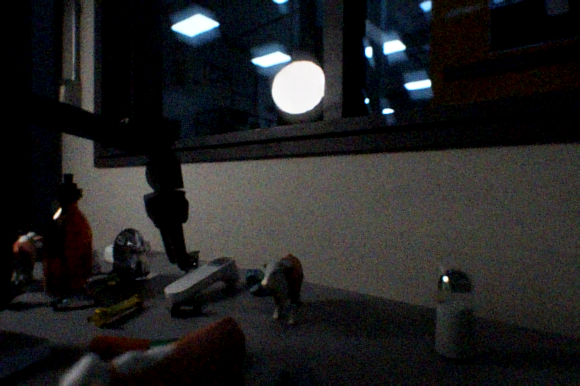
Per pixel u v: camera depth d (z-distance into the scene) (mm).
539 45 2277
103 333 407
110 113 1175
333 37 688
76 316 459
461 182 503
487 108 462
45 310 480
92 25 1212
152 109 1294
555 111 423
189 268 689
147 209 463
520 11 4079
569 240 430
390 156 567
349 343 387
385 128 553
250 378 314
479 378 318
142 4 1258
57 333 406
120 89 1200
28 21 2208
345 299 540
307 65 2557
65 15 1351
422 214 537
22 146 2193
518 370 333
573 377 321
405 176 552
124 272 593
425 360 351
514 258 465
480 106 467
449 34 2604
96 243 1197
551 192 441
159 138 431
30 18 2442
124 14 1207
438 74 2659
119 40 1195
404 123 529
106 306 499
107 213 1149
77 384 170
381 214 577
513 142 465
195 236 871
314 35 2653
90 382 172
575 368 338
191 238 881
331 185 634
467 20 2531
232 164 790
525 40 4299
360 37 712
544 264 445
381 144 564
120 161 1072
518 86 2346
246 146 747
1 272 353
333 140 618
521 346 384
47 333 406
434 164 526
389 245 569
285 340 393
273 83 14845
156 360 198
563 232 434
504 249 472
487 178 484
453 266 510
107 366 182
